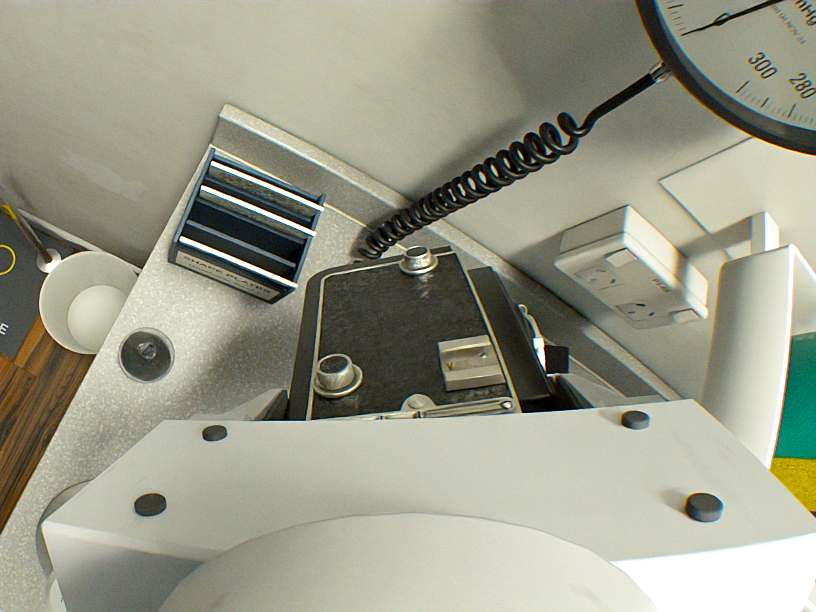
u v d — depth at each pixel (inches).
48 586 12.20
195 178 18.70
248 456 4.14
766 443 3.92
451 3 8.37
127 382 17.71
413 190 15.56
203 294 18.08
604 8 6.04
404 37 10.03
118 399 17.63
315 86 13.57
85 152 27.95
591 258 10.78
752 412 4.38
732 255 7.83
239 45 13.57
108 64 18.01
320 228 18.32
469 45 9.07
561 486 2.47
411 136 13.18
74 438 17.47
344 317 8.01
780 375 4.00
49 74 20.88
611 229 10.05
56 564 3.67
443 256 8.29
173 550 3.08
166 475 4.11
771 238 6.02
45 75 21.13
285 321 17.87
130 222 36.87
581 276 11.73
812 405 3.46
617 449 2.56
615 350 14.98
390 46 10.55
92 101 21.58
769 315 4.49
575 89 8.10
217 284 18.11
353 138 14.89
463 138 11.91
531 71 8.55
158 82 17.65
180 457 4.40
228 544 2.98
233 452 4.28
